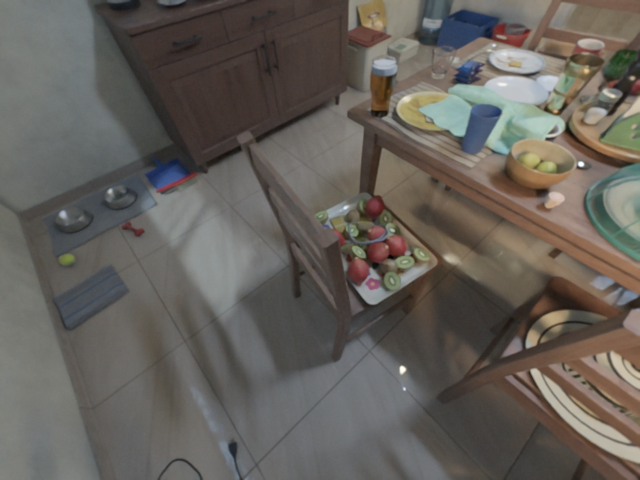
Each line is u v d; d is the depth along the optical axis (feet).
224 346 4.216
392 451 3.413
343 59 6.940
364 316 4.387
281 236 5.360
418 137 2.893
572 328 2.699
